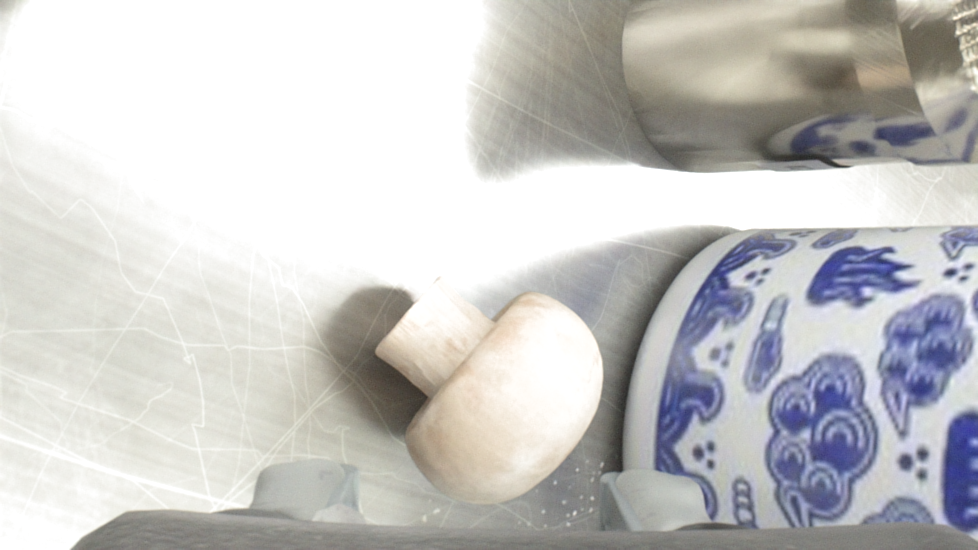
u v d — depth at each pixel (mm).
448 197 222
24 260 158
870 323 205
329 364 194
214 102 188
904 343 195
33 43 166
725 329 232
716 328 234
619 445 243
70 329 161
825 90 220
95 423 161
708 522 104
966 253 208
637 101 265
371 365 200
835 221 329
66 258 163
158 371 170
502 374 175
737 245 263
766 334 222
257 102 194
